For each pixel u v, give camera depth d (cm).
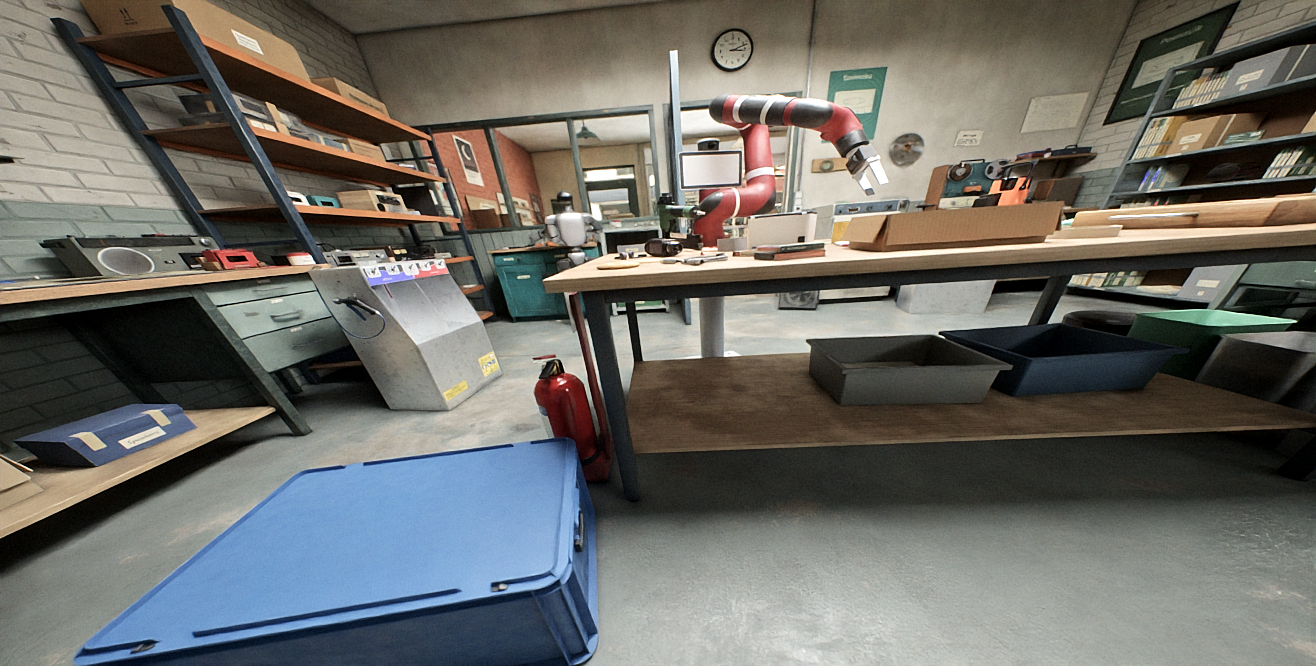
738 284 65.4
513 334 289.3
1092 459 100.4
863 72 270.9
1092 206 285.2
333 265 178.6
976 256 56.9
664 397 120.2
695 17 257.3
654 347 229.4
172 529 98.8
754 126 133.5
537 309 323.1
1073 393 104.0
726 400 114.9
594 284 60.5
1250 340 105.9
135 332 127.2
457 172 392.5
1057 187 290.0
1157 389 102.9
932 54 265.1
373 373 154.8
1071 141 290.8
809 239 84.1
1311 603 61.7
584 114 287.7
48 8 128.5
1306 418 85.1
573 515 62.3
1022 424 90.8
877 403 105.1
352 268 128.6
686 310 271.9
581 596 57.7
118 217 140.5
